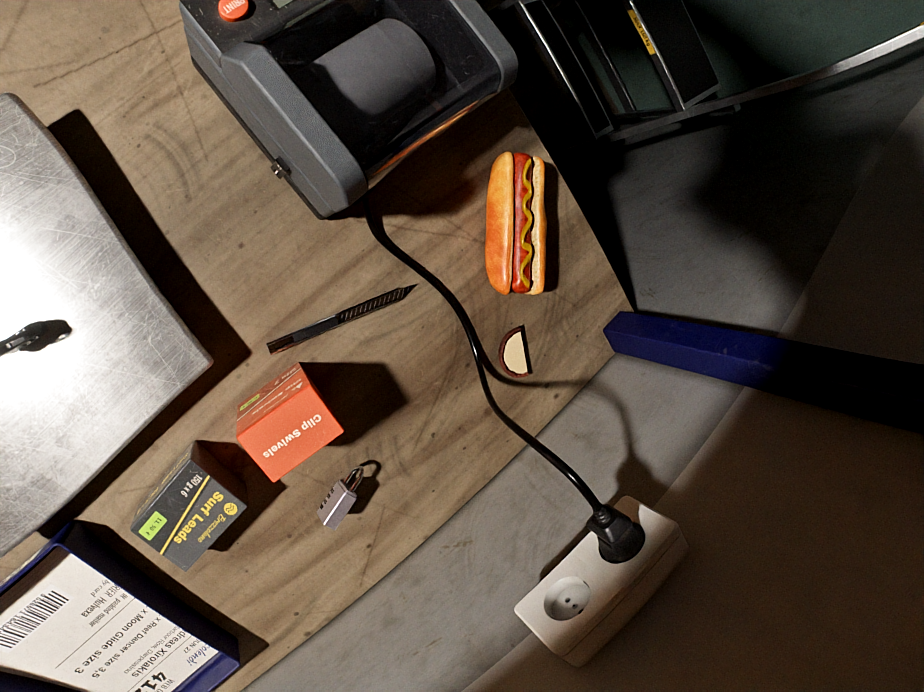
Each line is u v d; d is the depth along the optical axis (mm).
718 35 1090
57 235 290
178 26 333
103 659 375
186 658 415
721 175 840
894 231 433
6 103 261
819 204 568
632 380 553
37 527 308
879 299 383
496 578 434
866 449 291
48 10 291
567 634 299
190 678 421
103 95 317
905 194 465
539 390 566
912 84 659
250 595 449
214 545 426
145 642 393
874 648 207
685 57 876
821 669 212
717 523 341
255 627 455
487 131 487
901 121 590
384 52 323
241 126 381
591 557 345
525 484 522
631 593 310
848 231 486
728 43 1085
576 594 341
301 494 461
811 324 428
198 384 402
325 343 450
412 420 502
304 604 478
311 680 428
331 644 465
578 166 1511
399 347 483
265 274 416
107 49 311
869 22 810
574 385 588
